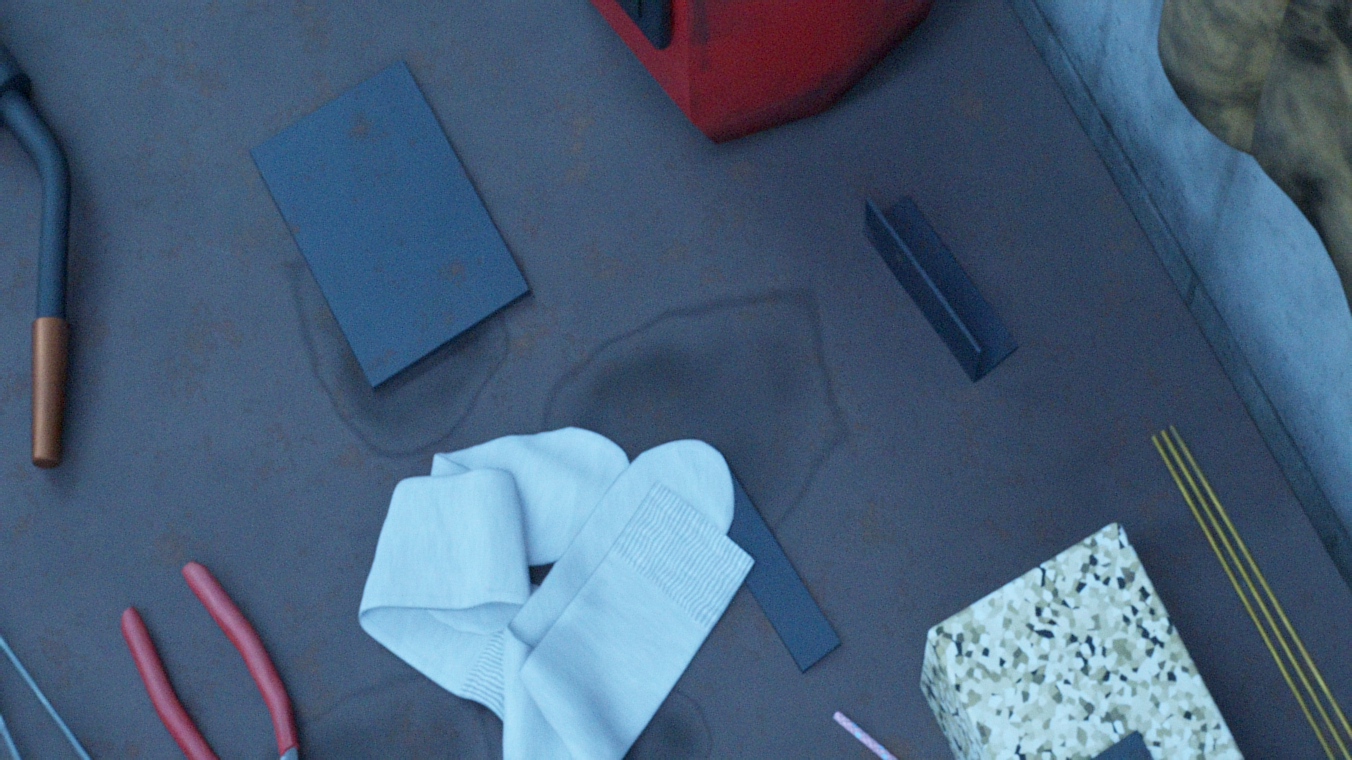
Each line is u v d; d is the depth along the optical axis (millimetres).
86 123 1630
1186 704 1423
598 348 1573
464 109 1632
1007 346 1569
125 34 1653
